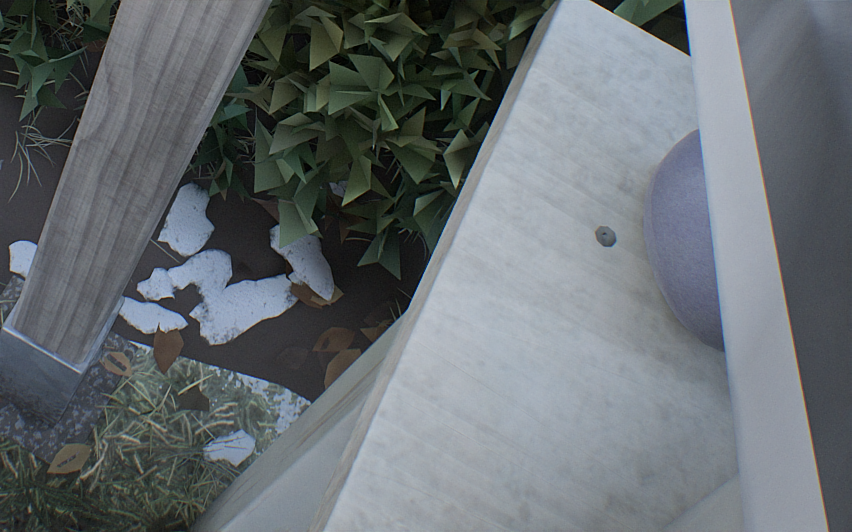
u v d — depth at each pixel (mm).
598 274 525
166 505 1209
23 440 1203
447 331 501
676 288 497
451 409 488
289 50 1085
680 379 513
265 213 1353
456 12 934
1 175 1310
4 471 1192
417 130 1037
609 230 535
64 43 1388
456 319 504
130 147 802
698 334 497
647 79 571
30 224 1295
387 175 1402
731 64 59
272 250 1337
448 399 490
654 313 523
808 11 53
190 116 749
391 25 971
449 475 477
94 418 1225
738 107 55
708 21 65
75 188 871
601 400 503
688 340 521
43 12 1233
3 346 1122
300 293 1320
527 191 535
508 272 517
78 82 1366
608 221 537
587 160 547
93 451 1216
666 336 520
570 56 568
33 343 1093
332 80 1036
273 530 947
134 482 1212
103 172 839
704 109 59
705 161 56
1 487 1185
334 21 1085
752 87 55
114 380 1244
